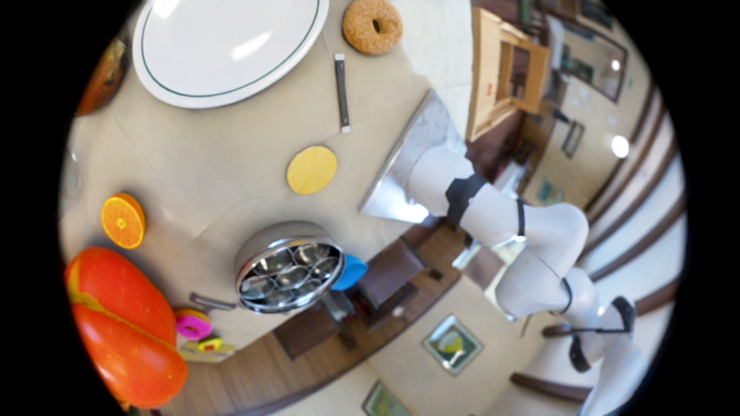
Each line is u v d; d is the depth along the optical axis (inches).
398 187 14.78
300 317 29.38
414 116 11.35
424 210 21.11
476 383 60.69
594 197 78.62
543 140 122.38
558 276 7.14
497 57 12.67
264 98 5.61
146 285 3.47
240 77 3.94
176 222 5.41
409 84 9.43
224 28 2.21
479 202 11.31
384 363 80.76
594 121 55.10
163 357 2.13
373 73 7.71
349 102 8.22
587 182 91.29
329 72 6.50
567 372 23.35
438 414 54.15
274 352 31.18
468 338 78.72
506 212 10.10
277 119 6.62
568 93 65.78
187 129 3.99
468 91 13.09
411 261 34.81
